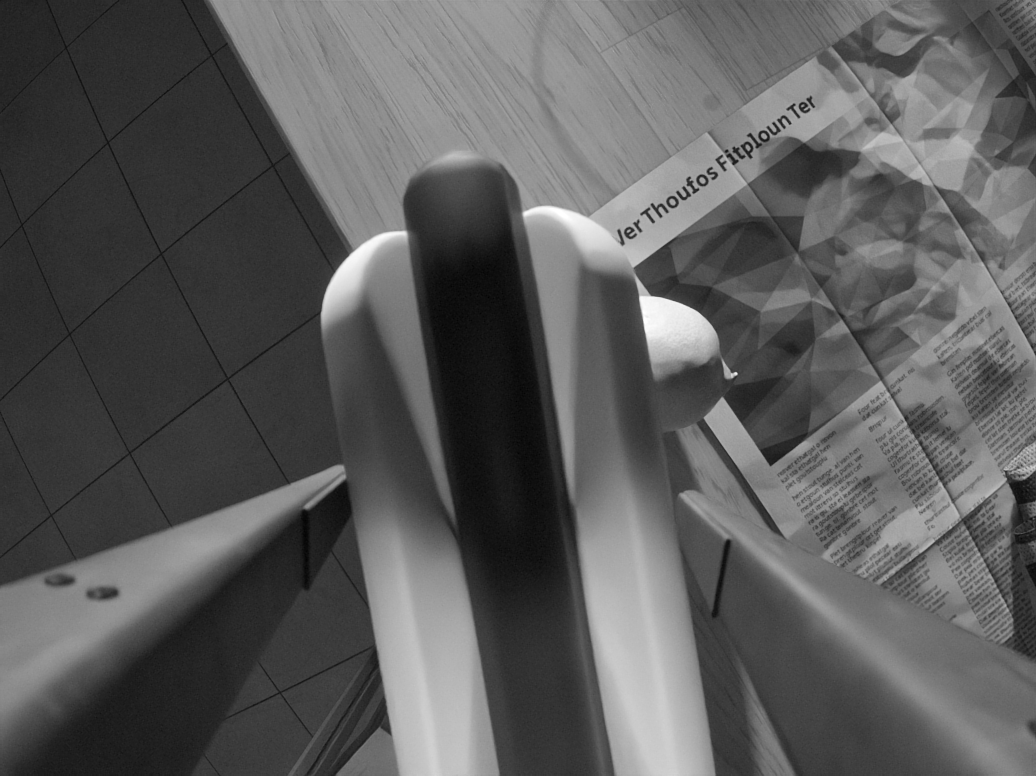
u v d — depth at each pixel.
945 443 0.264
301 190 1.195
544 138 0.271
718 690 0.281
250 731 1.290
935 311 0.260
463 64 0.272
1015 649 0.266
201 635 0.068
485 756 0.114
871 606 0.074
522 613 0.115
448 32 0.271
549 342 0.123
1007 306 0.257
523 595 0.116
